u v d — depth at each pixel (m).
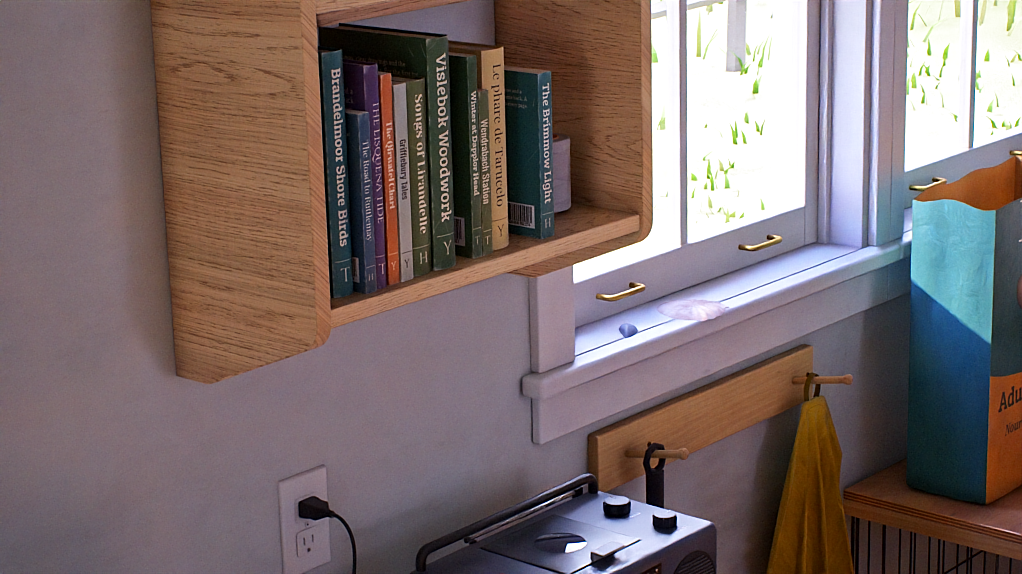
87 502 2.136
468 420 2.557
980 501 3.131
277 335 2.078
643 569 2.387
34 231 2.036
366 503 2.445
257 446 2.301
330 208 2.070
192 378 2.179
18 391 2.051
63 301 2.075
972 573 3.599
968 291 3.062
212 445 2.251
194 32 2.062
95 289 2.102
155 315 2.165
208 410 2.240
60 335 2.079
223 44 2.038
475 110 2.192
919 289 3.114
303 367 2.335
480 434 2.578
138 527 2.192
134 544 2.191
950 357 3.106
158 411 2.188
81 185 2.070
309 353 2.338
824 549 3.078
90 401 2.119
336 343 2.368
